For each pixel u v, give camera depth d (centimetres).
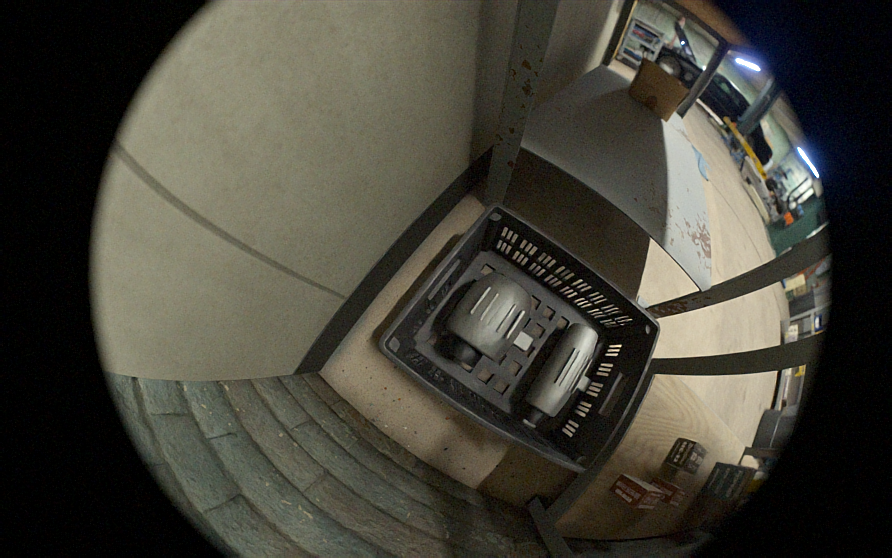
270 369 24.4
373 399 38.9
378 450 29.3
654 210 30.2
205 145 6.0
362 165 21.9
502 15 16.9
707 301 24.5
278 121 10.4
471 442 36.4
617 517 17.6
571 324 43.8
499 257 48.5
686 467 15.6
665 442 23.7
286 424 19.5
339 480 17.2
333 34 8.0
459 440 36.5
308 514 8.7
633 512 17.2
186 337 9.1
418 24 12.2
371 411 37.9
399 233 39.6
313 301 27.9
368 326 44.0
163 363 5.8
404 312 28.6
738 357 12.0
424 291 29.6
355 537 9.1
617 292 30.3
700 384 37.0
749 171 134.8
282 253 18.7
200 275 9.9
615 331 38.8
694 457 16.1
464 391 34.2
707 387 36.1
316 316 30.4
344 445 24.7
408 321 31.3
